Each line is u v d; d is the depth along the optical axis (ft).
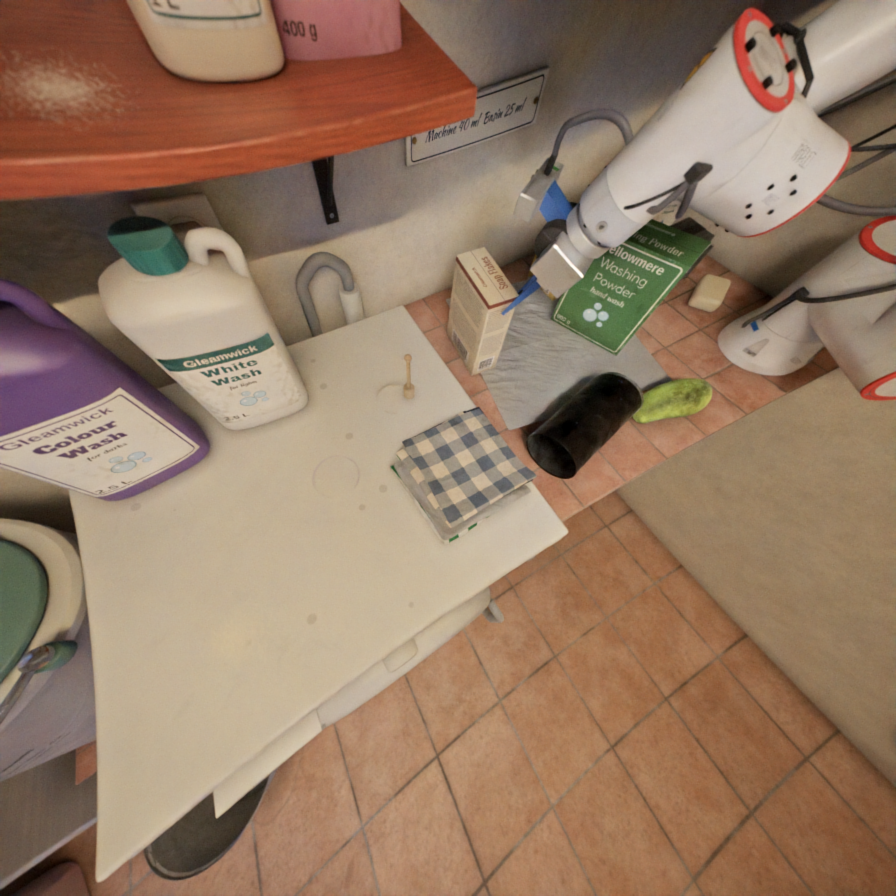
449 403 2.119
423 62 1.232
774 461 3.430
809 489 3.333
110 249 1.704
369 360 2.235
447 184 2.220
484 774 3.902
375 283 2.496
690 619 4.643
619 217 1.402
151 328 1.309
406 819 3.751
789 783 4.099
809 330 2.349
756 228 1.458
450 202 2.321
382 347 2.287
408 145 1.918
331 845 3.674
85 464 1.496
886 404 2.768
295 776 3.841
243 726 1.432
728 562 4.322
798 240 2.744
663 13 2.234
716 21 2.469
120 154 0.934
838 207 1.623
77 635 1.912
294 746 1.626
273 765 1.603
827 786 4.125
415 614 1.605
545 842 3.755
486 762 3.938
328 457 1.924
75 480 1.537
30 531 2.031
